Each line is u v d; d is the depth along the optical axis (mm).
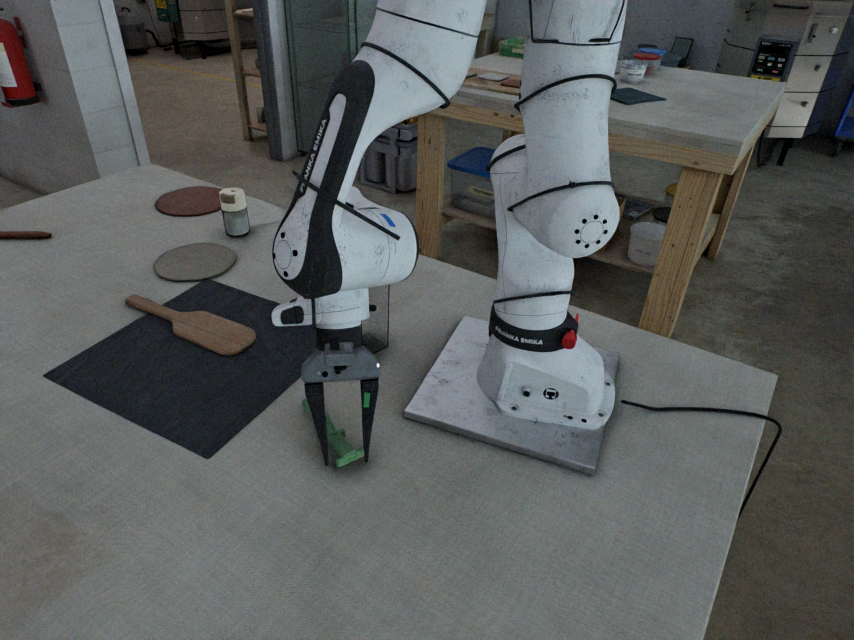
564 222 710
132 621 669
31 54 2994
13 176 3777
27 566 723
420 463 868
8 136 3560
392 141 3572
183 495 814
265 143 4529
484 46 5236
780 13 3834
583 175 710
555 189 712
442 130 2649
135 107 3180
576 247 728
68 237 1443
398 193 3765
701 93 2487
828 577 1610
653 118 2165
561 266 853
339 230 651
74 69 2878
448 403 953
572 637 663
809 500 1823
